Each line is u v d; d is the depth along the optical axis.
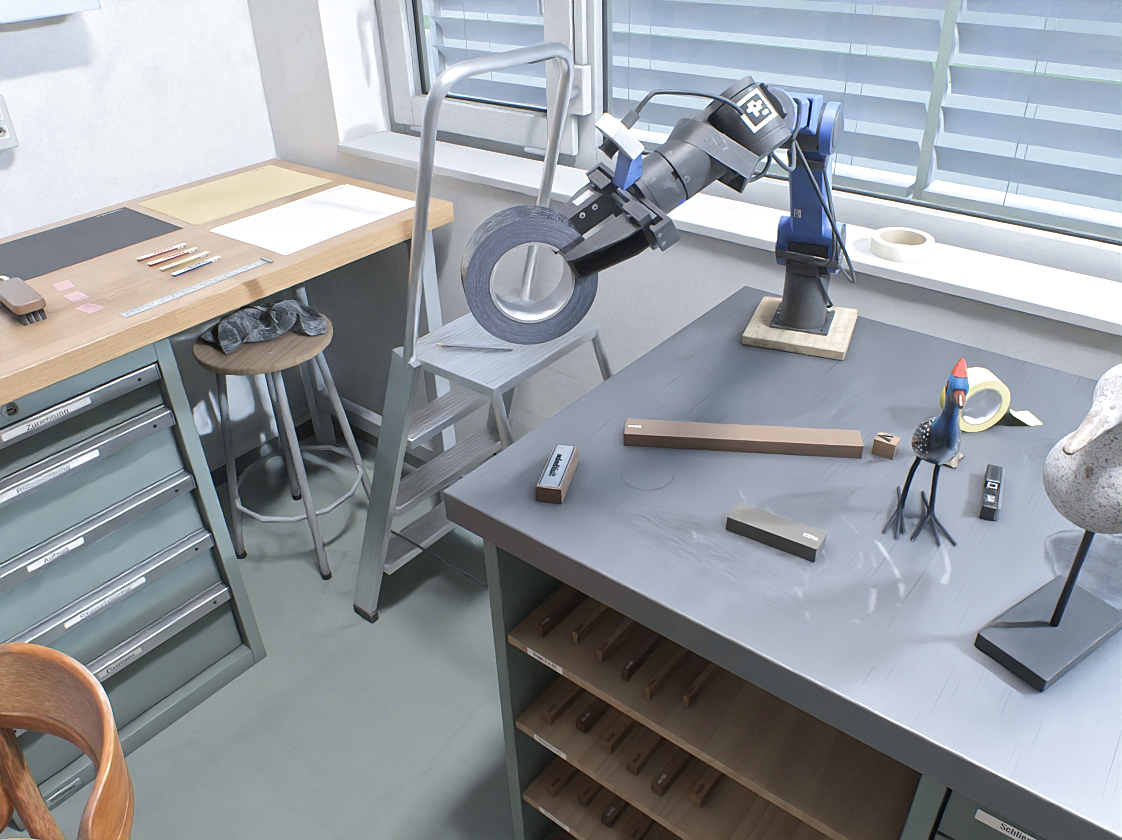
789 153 1.123
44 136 1.899
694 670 1.094
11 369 1.336
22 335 1.440
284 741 1.796
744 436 1.081
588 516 0.986
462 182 1.958
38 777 1.649
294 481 2.465
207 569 1.819
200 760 1.760
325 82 2.111
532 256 1.711
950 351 1.294
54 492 1.500
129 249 1.775
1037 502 0.981
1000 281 1.334
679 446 1.093
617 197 0.829
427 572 2.230
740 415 1.159
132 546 1.659
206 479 1.712
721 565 0.910
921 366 1.257
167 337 1.548
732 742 1.001
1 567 1.463
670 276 1.700
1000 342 1.342
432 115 1.259
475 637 2.033
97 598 1.608
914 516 0.967
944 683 0.767
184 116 2.138
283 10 2.093
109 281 1.630
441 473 1.935
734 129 0.803
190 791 1.698
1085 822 0.650
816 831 1.090
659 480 1.040
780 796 0.939
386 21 2.092
